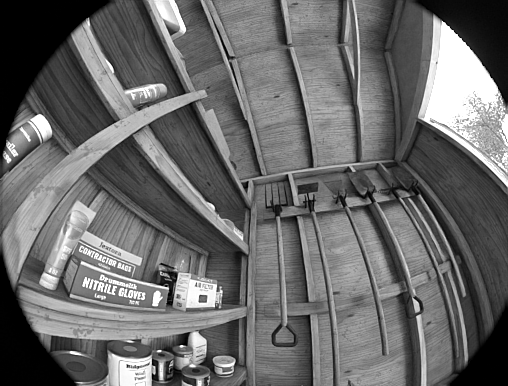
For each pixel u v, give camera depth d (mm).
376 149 1137
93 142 107
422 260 572
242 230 1141
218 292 530
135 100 216
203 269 949
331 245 878
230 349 563
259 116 1128
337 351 361
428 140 641
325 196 1156
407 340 315
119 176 339
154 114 227
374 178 1137
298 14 402
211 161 771
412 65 401
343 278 717
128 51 196
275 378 399
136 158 295
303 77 887
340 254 820
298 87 946
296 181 1358
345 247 839
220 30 495
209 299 423
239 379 315
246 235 999
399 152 998
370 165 1180
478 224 286
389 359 288
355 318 538
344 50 628
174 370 272
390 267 648
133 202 456
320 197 1162
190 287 356
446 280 375
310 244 926
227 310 458
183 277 375
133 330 126
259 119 1143
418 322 319
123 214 470
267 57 804
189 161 759
